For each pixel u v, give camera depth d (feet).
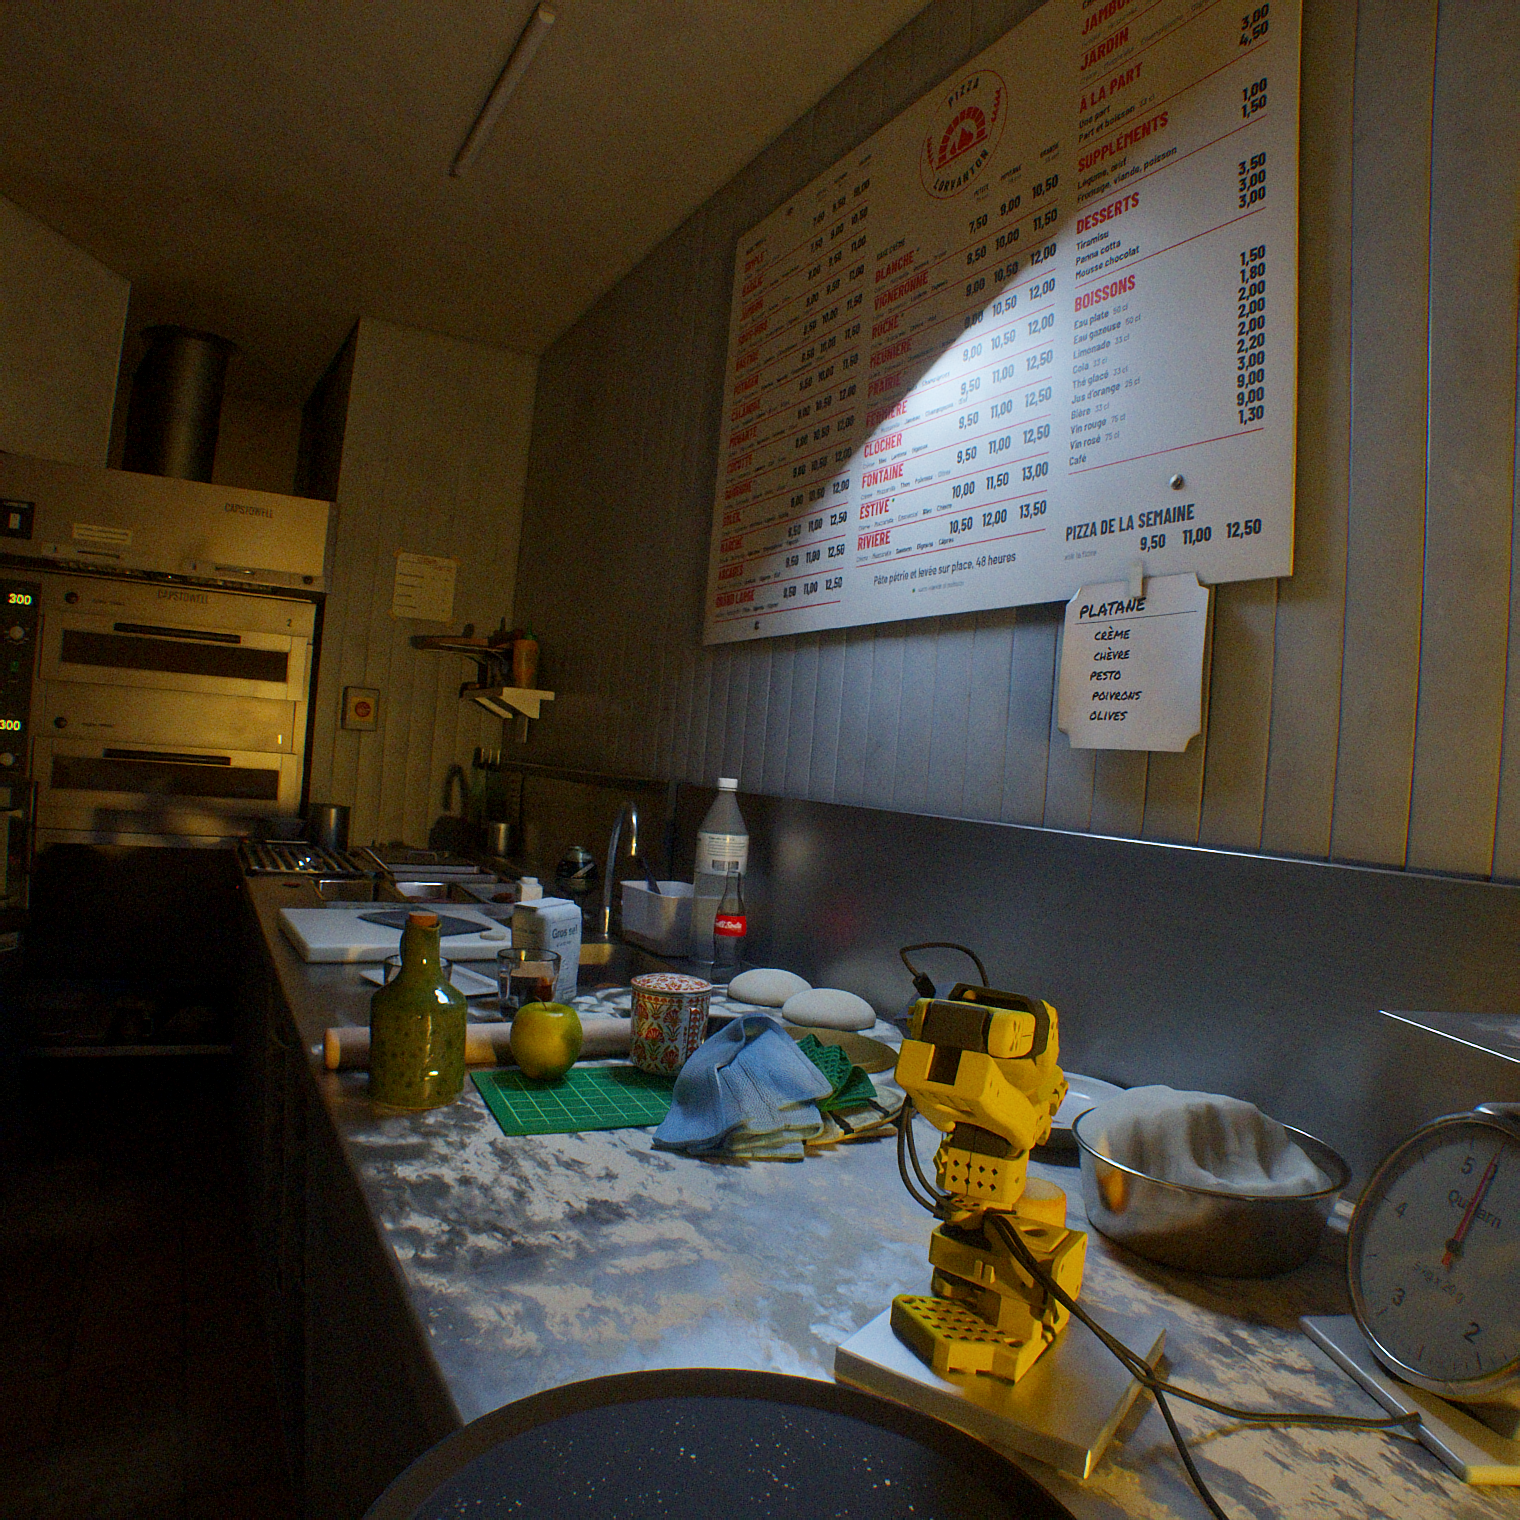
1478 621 2.638
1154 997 3.377
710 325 7.093
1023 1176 1.980
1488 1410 1.635
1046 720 4.116
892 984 4.628
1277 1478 1.512
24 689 8.640
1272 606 3.232
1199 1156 2.455
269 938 5.200
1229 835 3.332
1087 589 3.886
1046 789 4.098
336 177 7.135
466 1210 2.346
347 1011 3.984
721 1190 2.611
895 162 5.168
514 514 10.674
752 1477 1.474
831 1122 3.051
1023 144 4.307
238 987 8.711
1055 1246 1.779
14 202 7.543
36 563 8.330
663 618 7.411
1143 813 3.663
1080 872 3.715
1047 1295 1.762
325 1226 3.373
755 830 5.783
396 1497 1.319
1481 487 2.640
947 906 4.344
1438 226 2.753
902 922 4.600
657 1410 1.631
